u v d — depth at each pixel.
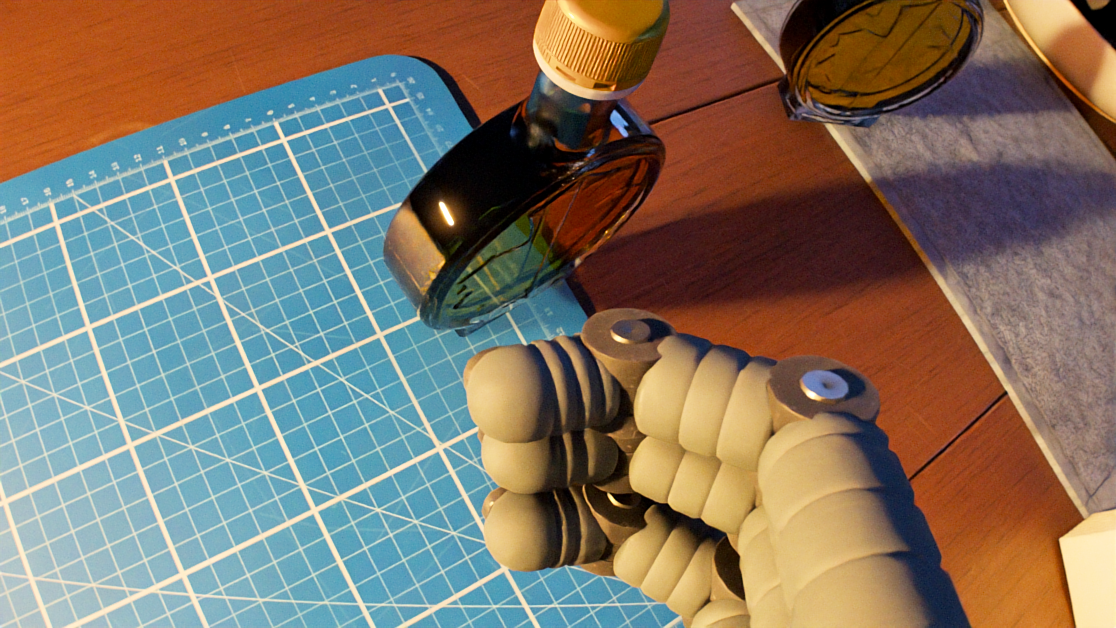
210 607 0.215
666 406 0.077
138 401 0.236
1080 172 0.419
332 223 0.281
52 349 0.235
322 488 0.240
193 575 0.218
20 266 0.243
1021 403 0.325
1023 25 0.457
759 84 0.376
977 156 0.393
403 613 0.229
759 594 0.075
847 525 0.057
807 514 0.060
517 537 0.091
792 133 0.365
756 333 0.309
